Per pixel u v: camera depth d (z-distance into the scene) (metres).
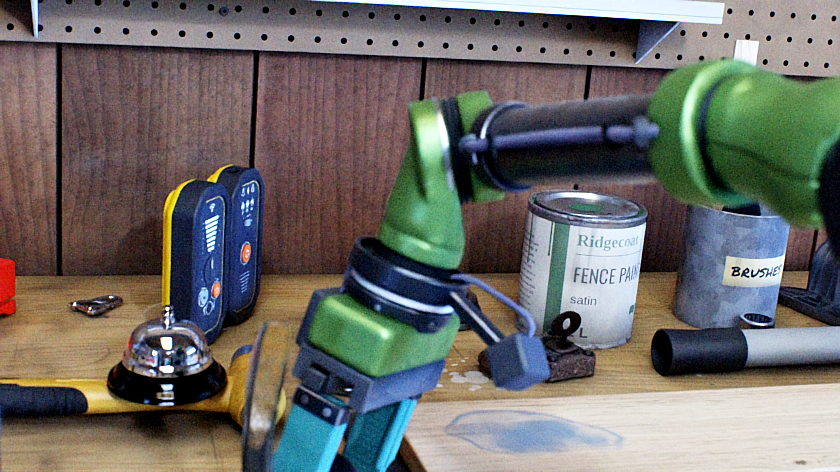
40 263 1.152
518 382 0.626
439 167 0.635
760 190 0.452
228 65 1.145
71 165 1.133
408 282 0.644
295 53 1.158
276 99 1.166
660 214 1.312
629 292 1.079
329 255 1.227
